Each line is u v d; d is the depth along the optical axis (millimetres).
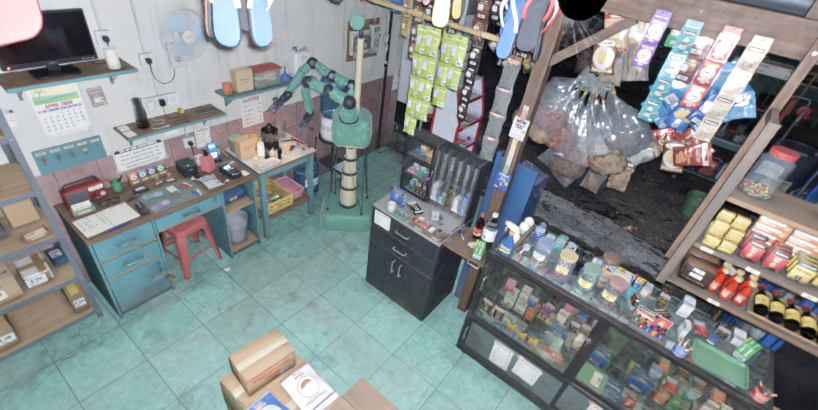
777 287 2798
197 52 3037
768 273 1713
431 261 2878
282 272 3543
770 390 1877
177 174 3211
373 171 5044
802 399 2422
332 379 2827
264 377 2122
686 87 2261
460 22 4366
